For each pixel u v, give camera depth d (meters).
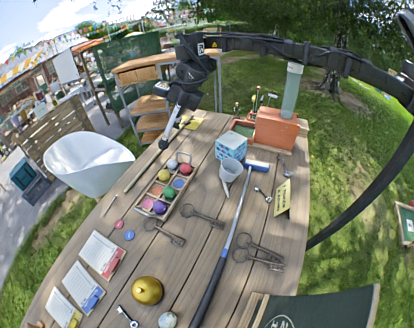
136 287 0.292
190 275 0.357
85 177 0.728
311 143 1.732
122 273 0.359
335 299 0.079
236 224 0.451
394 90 0.159
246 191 0.530
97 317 0.252
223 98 2.757
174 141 0.760
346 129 1.912
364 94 3.251
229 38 0.313
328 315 0.073
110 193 0.567
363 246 0.796
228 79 3.593
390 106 2.822
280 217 0.447
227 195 0.517
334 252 0.852
